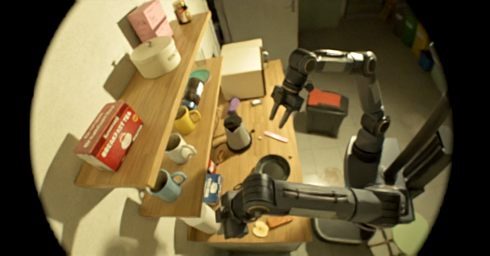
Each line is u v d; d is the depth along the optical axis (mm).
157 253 652
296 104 584
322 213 368
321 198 363
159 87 538
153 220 662
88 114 445
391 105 2253
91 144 330
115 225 489
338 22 3542
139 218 591
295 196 360
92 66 461
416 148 627
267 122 1312
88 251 385
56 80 355
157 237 669
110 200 486
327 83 2709
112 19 531
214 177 1071
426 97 2209
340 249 1477
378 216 377
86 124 437
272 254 1567
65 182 364
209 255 1138
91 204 424
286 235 868
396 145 934
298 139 2227
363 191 400
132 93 551
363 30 3457
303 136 2239
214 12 2732
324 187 402
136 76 613
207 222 804
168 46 539
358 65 624
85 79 438
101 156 337
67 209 356
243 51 1457
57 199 336
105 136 346
